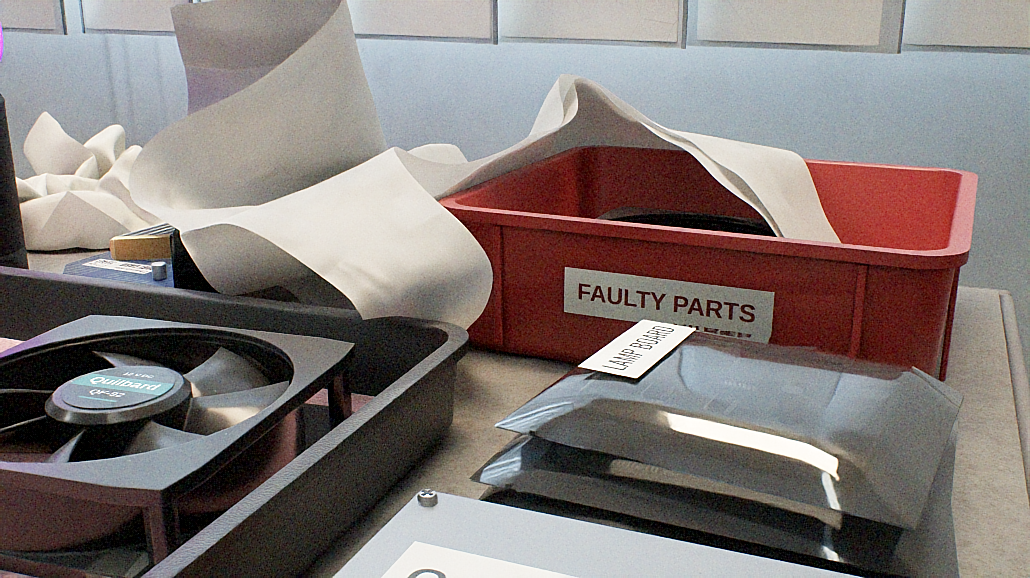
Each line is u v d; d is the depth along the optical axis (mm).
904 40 529
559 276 340
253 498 197
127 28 718
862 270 294
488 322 358
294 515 213
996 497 262
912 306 293
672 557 188
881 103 601
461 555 188
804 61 612
